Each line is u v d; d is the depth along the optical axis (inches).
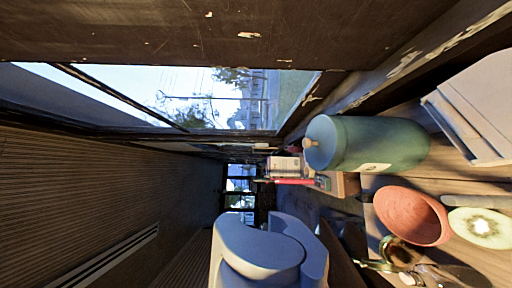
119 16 8.17
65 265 47.66
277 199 261.07
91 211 54.88
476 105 6.28
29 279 39.96
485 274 7.87
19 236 37.85
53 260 44.66
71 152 47.92
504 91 5.59
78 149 49.77
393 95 14.91
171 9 7.73
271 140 47.46
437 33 7.83
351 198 68.25
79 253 51.52
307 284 2.86
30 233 39.76
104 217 60.01
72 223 49.03
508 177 7.29
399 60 9.86
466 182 8.72
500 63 5.71
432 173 10.39
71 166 48.03
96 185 56.05
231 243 3.93
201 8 7.65
